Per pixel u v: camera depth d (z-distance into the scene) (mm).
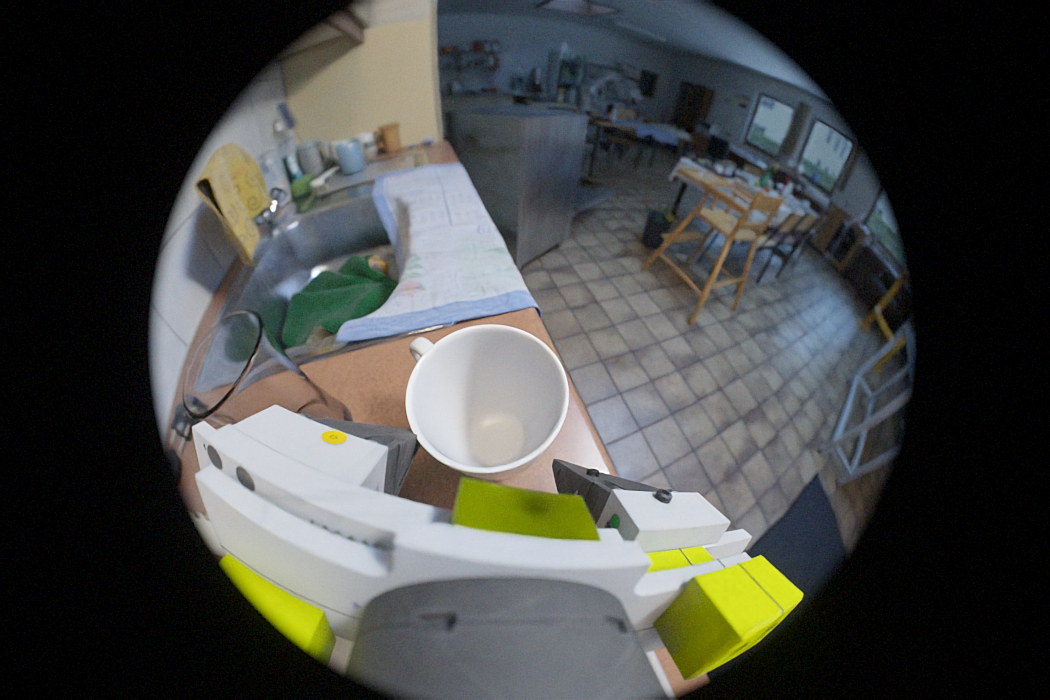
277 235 412
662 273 1890
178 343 200
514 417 213
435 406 157
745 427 1141
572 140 1294
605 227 2263
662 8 1512
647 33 2823
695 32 2033
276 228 411
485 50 3328
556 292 1662
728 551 69
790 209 1480
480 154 1239
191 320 237
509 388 197
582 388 1253
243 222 234
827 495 840
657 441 1100
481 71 3770
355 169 621
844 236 2329
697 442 1096
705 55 3056
